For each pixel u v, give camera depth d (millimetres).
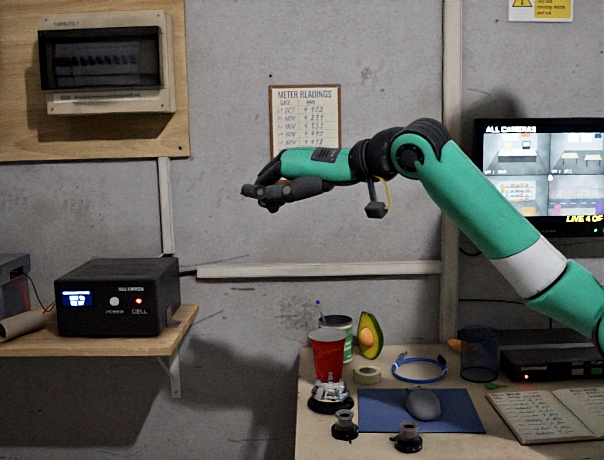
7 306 1228
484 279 1414
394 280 1413
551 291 747
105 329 1169
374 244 1398
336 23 1316
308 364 1314
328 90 1334
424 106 1347
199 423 1470
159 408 1463
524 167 1295
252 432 1475
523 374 1176
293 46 1323
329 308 1423
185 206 1381
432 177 766
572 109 1349
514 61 1331
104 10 1293
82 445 1479
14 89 1319
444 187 764
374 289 1416
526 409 1046
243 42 1321
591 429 972
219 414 1467
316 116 1344
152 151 1345
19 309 1281
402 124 1353
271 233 1393
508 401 1081
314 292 1416
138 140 1340
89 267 1263
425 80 1337
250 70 1331
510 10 1309
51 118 1331
